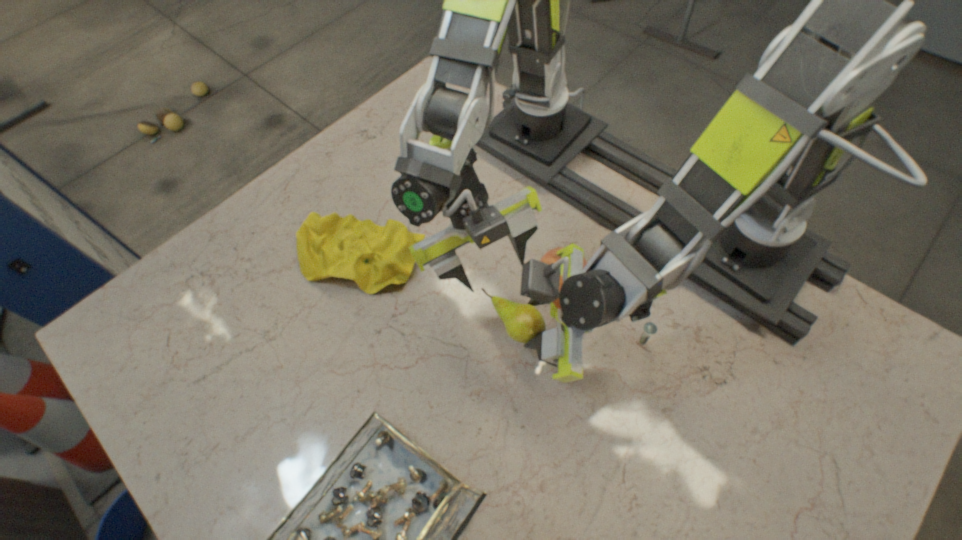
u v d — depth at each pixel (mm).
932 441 652
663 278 500
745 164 441
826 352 724
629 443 676
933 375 696
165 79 2648
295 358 776
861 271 1778
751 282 724
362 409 726
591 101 2336
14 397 1290
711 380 714
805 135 400
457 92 546
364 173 972
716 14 2621
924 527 1359
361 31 2757
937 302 1697
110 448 721
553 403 712
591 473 660
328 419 722
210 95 2551
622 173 918
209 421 732
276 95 2515
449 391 731
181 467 700
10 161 1160
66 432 1401
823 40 423
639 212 829
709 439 672
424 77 1114
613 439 680
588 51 2532
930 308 1687
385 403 728
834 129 472
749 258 722
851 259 1806
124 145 2395
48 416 1354
